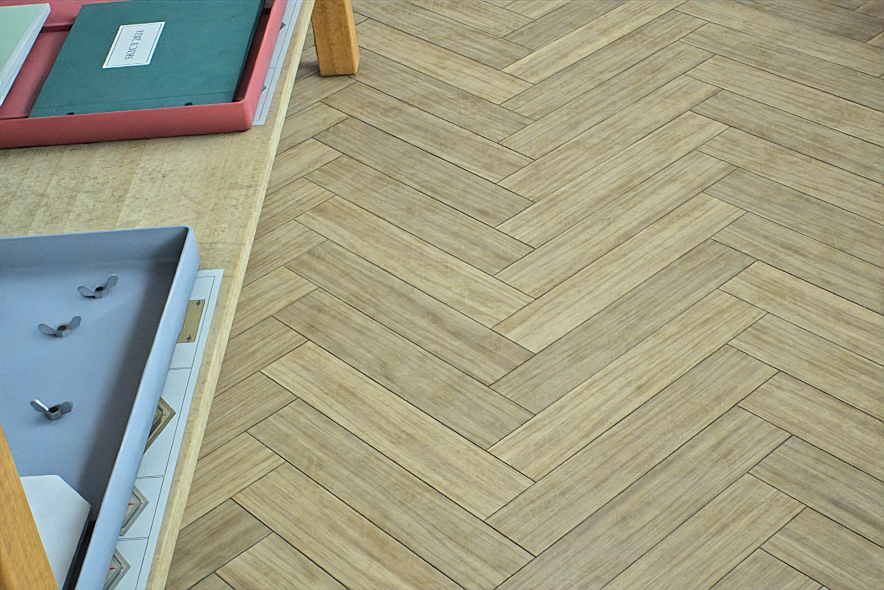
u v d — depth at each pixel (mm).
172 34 1574
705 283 1509
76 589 930
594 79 1859
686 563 1218
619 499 1283
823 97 1768
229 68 1500
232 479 1353
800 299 1472
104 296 1231
